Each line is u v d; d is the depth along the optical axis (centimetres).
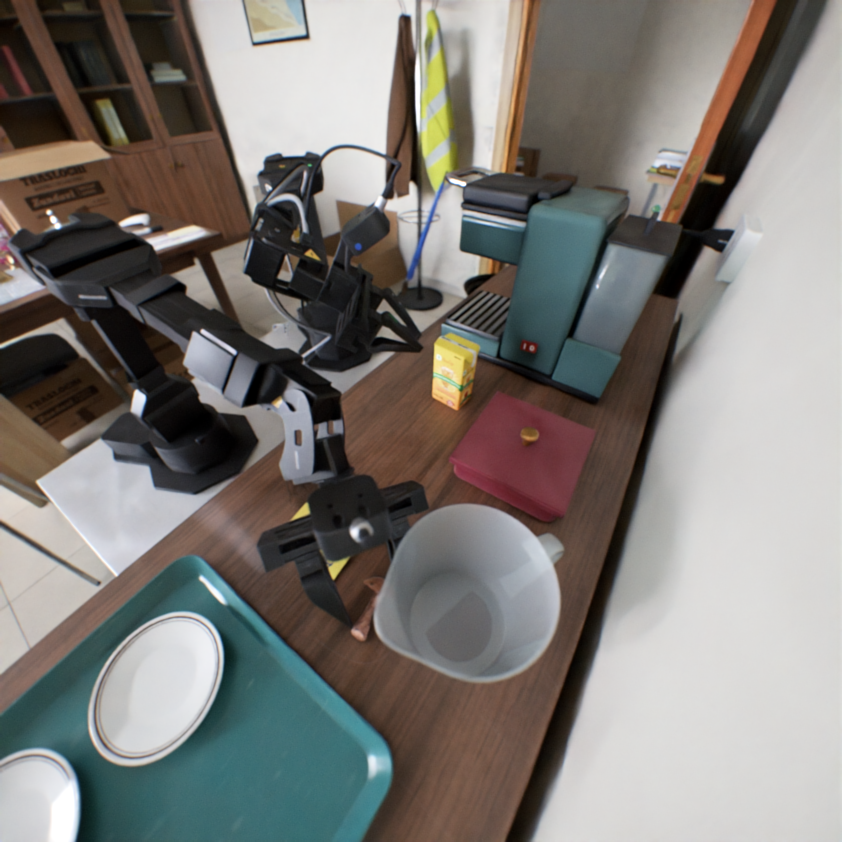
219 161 274.8
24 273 102.2
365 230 32.5
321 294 38.1
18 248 28.5
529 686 28.7
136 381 47.5
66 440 149.3
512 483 38.1
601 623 34.2
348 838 21.5
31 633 95.5
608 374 48.1
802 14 91.5
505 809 23.4
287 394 26.6
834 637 11.1
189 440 58.0
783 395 22.0
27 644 93.4
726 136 122.5
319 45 187.6
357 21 168.8
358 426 49.7
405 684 28.8
